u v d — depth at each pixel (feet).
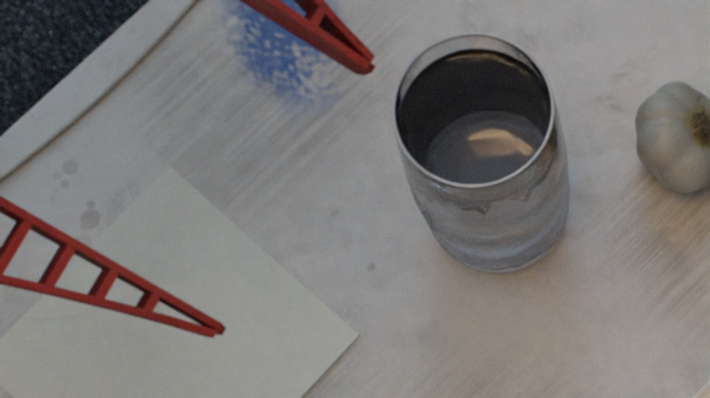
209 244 2.617
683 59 2.672
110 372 2.583
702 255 2.618
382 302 2.605
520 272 2.614
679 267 2.615
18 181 2.638
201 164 2.642
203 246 2.616
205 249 2.615
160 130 2.652
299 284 2.606
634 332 2.598
